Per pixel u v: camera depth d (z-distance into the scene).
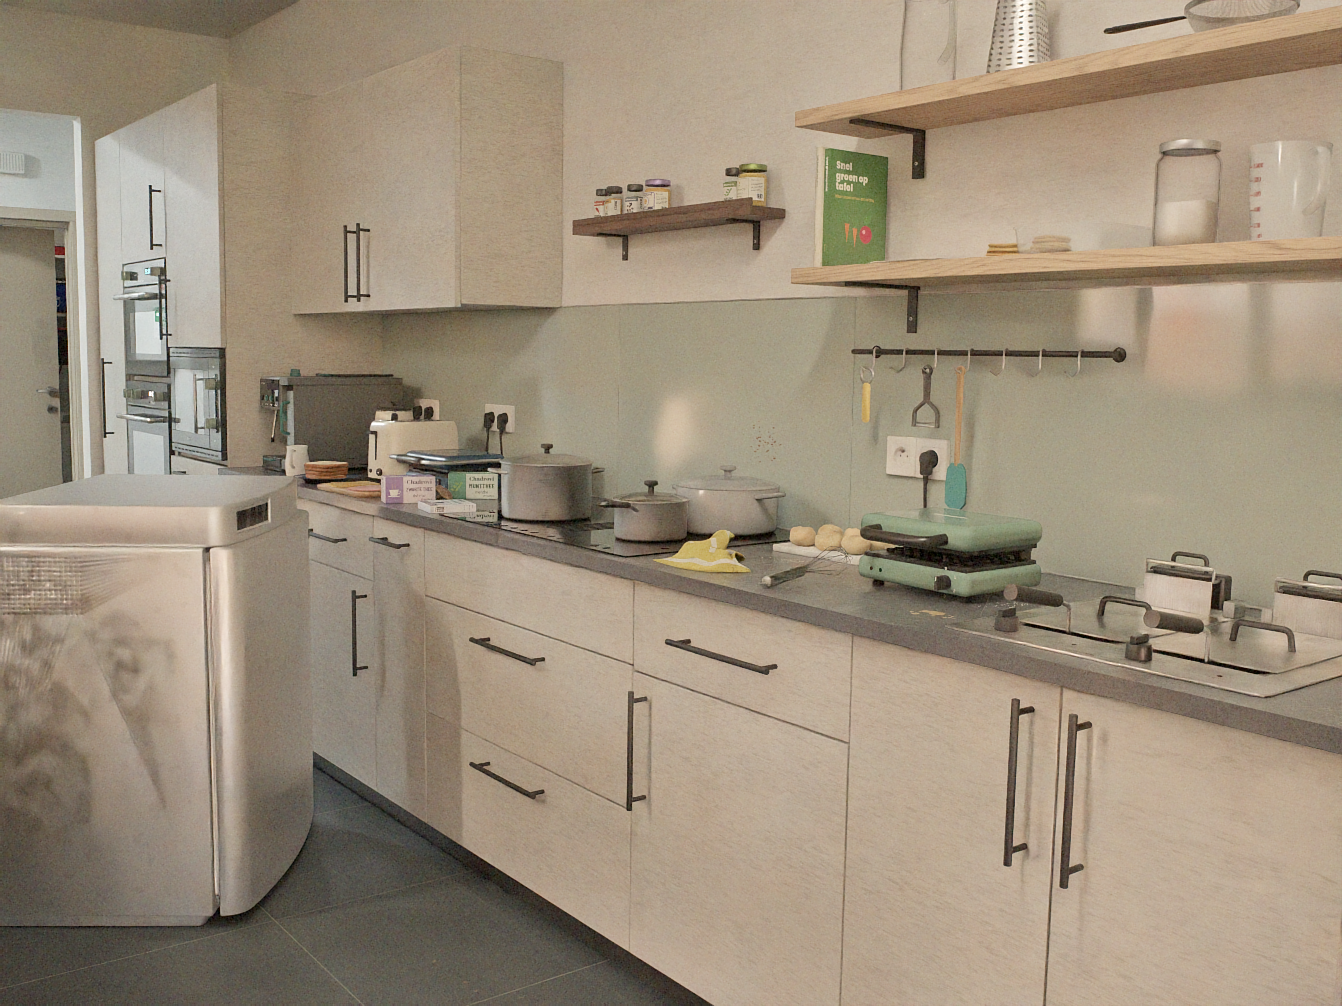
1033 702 1.817
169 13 5.433
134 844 2.896
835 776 2.142
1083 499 2.425
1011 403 2.543
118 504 2.839
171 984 2.683
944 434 2.682
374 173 3.954
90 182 5.588
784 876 2.257
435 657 3.263
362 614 3.600
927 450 2.709
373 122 3.941
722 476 2.977
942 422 2.685
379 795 3.748
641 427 3.518
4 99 5.351
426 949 2.868
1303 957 1.525
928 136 2.680
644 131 3.446
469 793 3.161
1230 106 2.160
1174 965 1.662
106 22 5.561
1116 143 2.335
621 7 3.497
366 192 4.006
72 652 2.839
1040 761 1.813
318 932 2.941
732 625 2.331
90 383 5.671
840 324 2.902
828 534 2.679
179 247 4.702
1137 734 1.688
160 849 2.901
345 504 3.600
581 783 2.758
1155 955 1.683
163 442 4.985
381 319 4.748
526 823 2.951
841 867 2.142
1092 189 2.380
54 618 2.828
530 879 2.951
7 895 2.891
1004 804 1.867
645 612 2.539
